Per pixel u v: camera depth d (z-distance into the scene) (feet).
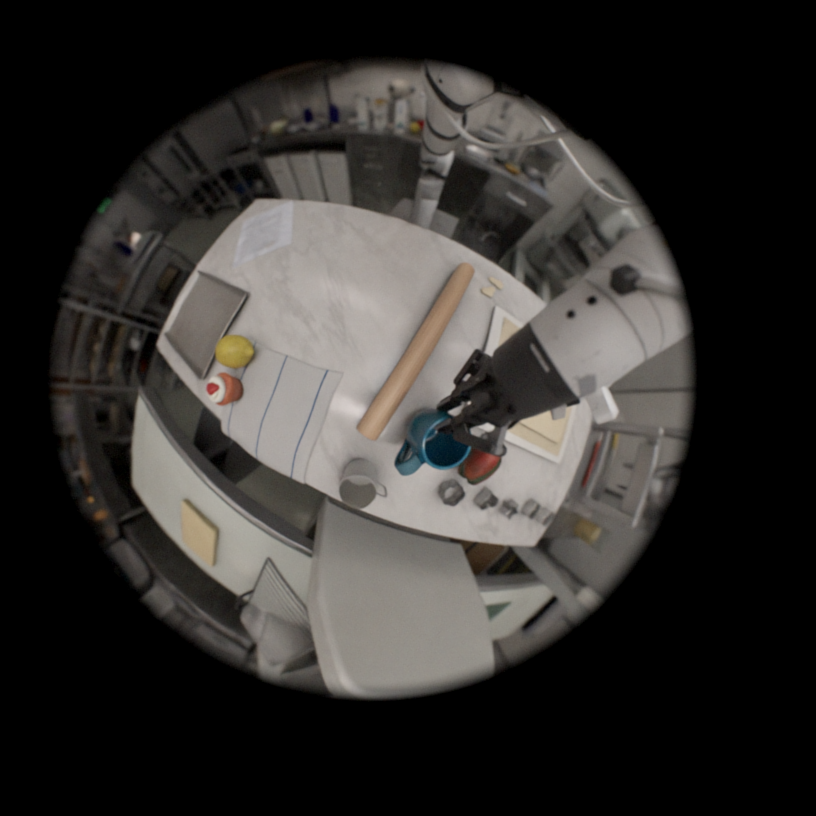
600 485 1.002
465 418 0.518
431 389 1.018
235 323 1.077
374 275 1.098
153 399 1.014
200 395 1.023
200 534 0.734
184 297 1.110
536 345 0.260
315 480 0.964
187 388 3.834
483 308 1.072
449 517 0.924
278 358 1.039
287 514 3.477
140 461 0.849
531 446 0.927
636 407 1.555
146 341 2.683
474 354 0.599
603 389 0.199
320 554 0.689
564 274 2.426
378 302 1.076
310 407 1.009
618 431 0.730
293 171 3.063
